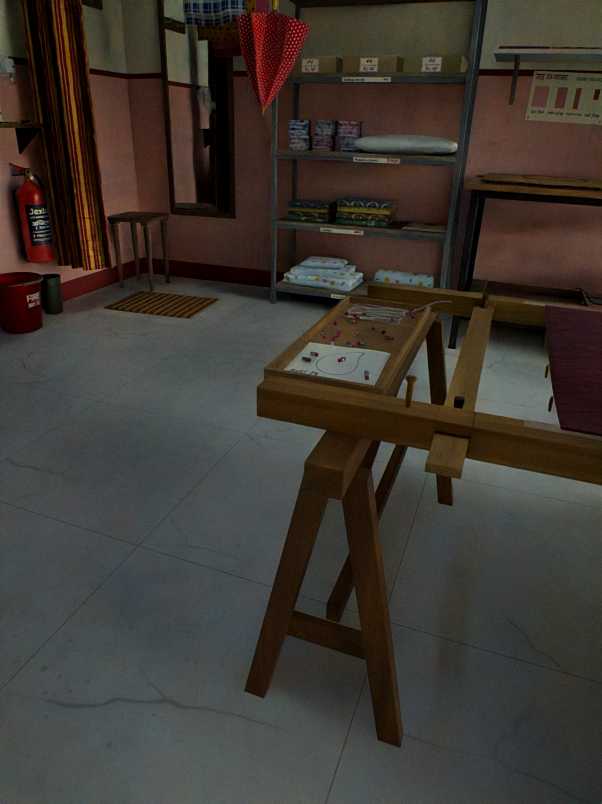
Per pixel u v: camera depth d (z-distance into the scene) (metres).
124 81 3.316
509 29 2.560
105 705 0.950
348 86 2.919
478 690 0.995
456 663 1.047
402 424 0.677
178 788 0.829
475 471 1.662
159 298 3.242
